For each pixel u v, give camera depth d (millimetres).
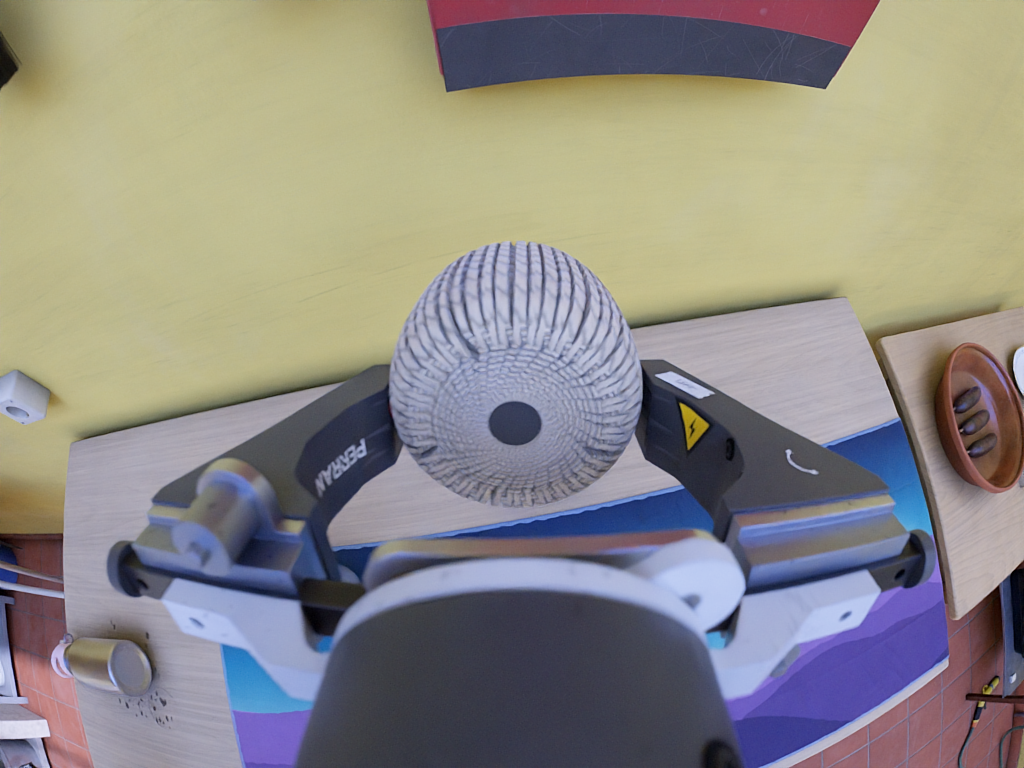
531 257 129
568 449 125
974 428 512
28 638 1097
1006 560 437
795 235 416
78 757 887
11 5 65
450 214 339
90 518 466
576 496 454
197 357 436
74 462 502
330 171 277
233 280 348
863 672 341
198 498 67
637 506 444
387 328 467
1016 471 448
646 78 244
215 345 426
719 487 108
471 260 145
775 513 75
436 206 328
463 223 351
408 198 316
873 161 310
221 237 301
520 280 114
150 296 332
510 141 284
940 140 270
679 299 509
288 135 241
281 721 370
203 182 251
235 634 67
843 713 326
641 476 457
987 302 676
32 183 180
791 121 276
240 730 362
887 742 843
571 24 171
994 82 178
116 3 114
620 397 118
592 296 119
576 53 190
